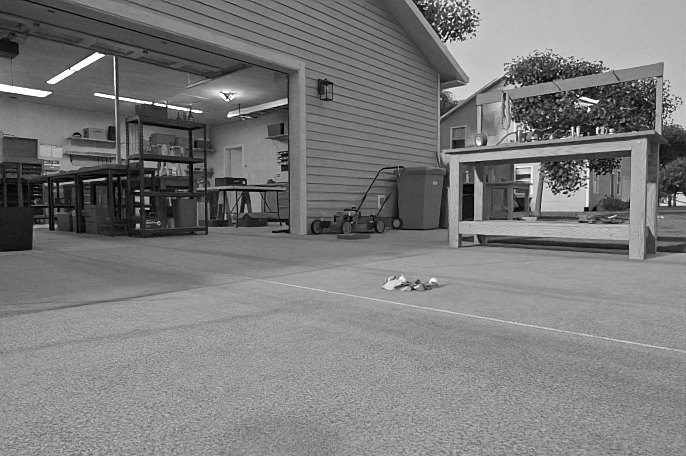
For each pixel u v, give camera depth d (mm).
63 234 6325
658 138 3266
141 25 4357
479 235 4479
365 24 6842
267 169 11693
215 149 13233
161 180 6250
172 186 6465
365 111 6896
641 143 3140
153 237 5638
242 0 5198
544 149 3573
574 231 3451
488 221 4075
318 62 6116
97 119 11101
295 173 5948
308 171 6040
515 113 13873
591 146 3352
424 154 8158
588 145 3365
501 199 11182
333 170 6406
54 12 4784
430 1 25764
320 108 6182
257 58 5347
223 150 12943
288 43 5715
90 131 10692
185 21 4690
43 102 10111
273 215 10863
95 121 11068
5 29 5274
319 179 6201
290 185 6006
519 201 10296
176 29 4580
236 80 8402
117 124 6950
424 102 8109
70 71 7643
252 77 8211
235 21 5132
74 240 5180
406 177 7141
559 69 13095
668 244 4090
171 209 6491
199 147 12810
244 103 10280
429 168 6899
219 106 10579
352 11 6612
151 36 4603
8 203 9753
